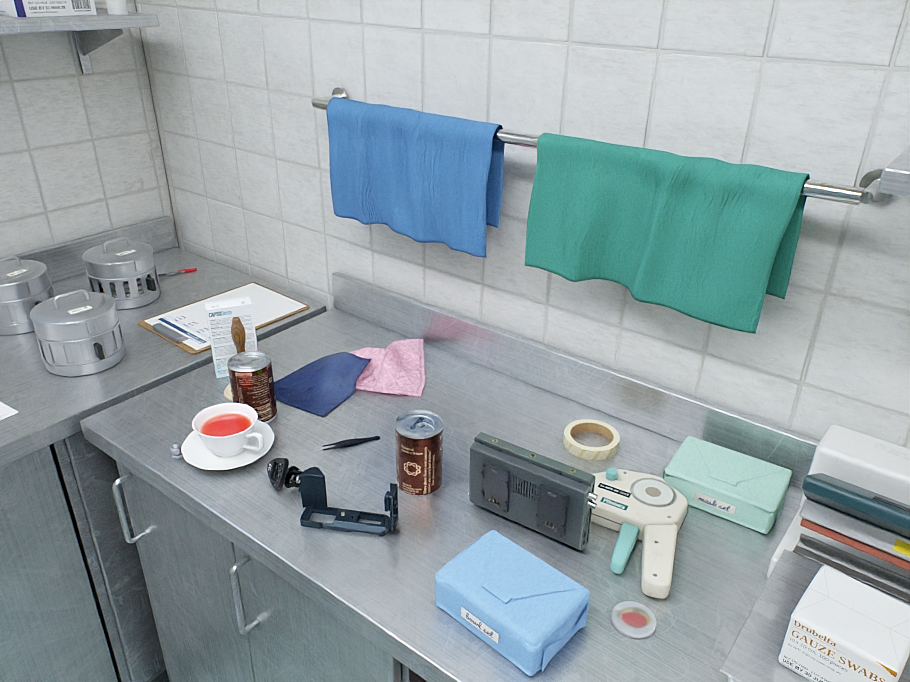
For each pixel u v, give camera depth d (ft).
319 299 5.958
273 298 5.871
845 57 3.109
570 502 3.288
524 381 4.796
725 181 3.266
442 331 5.100
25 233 5.895
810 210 3.406
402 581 3.250
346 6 4.675
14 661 4.686
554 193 3.867
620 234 3.750
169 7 5.793
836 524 2.981
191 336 5.266
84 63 5.837
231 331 4.409
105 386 4.675
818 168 3.322
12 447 4.159
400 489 3.791
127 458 4.082
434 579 3.263
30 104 5.651
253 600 3.940
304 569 3.306
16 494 4.355
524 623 2.811
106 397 4.560
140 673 5.567
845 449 3.268
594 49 3.766
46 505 4.527
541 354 4.620
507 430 4.300
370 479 3.878
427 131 4.216
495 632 2.863
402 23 4.452
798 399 3.773
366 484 3.841
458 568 3.057
